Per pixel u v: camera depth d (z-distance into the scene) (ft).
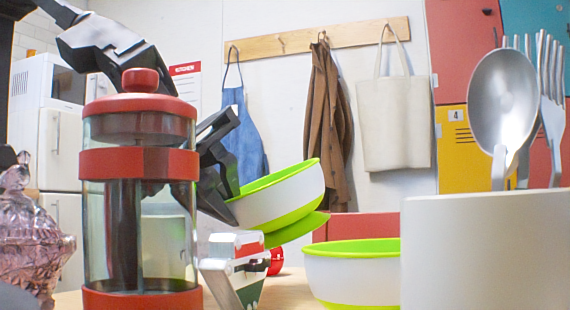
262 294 1.858
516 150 0.773
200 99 8.394
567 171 5.116
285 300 1.728
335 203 7.003
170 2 8.884
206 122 1.842
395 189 7.043
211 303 1.674
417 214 0.655
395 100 6.850
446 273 0.601
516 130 0.726
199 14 8.598
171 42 8.770
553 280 0.559
